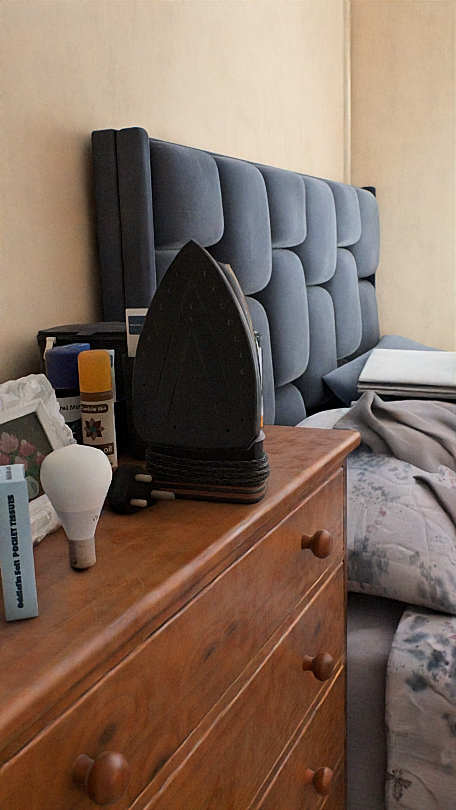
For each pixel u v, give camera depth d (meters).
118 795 0.529
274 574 0.881
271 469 0.937
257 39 1.854
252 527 0.770
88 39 1.251
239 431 0.787
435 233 2.474
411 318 2.558
